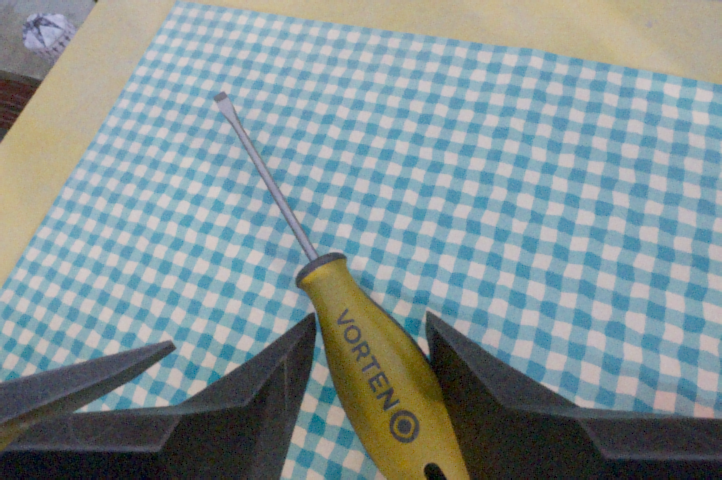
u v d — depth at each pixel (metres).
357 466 0.125
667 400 0.117
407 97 0.170
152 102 0.195
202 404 0.069
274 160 0.171
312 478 0.127
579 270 0.134
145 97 0.197
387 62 0.178
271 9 0.204
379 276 0.144
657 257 0.131
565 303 0.131
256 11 0.206
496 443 0.069
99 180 0.183
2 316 0.168
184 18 0.212
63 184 0.188
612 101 0.153
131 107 0.197
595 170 0.145
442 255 0.143
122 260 0.167
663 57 0.157
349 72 0.180
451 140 0.159
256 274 0.154
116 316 0.159
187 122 0.187
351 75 0.180
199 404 0.069
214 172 0.174
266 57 0.192
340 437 0.129
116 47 0.215
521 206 0.144
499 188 0.147
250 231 0.160
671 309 0.125
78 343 0.158
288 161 0.169
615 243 0.135
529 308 0.132
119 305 0.160
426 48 0.177
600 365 0.123
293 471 0.128
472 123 0.160
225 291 0.154
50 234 0.179
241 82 0.190
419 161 0.158
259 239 0.158
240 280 0.154
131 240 0.169
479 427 0.077
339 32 0.190
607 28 0.166
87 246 0.173
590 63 0.160
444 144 0.159
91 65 0.214
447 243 0.145
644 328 0.125
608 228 0.137
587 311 0.129
